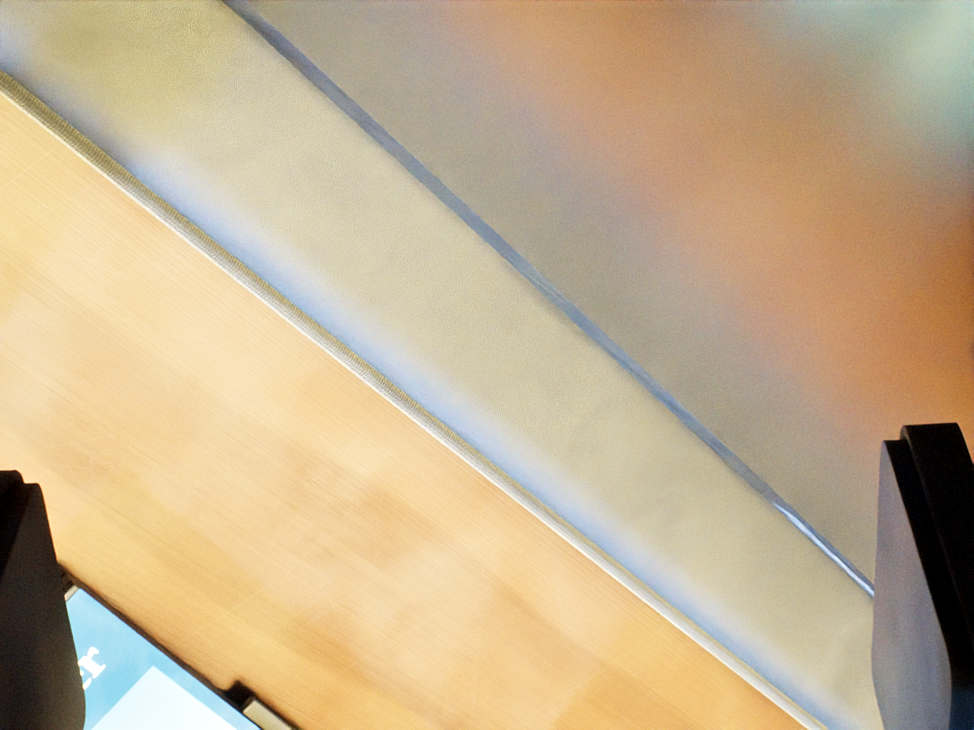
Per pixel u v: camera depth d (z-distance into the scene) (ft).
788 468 1.233
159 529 1.863
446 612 2.099
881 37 0.376
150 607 1.893
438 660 2.121
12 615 0.606
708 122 0.547
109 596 1.863
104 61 1.241
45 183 1.662
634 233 0.825
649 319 1.058
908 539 0.597
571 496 1.611
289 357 1.865
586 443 1.590
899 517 0.612
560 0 0.542
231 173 1.322
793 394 0.915
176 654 1.932
